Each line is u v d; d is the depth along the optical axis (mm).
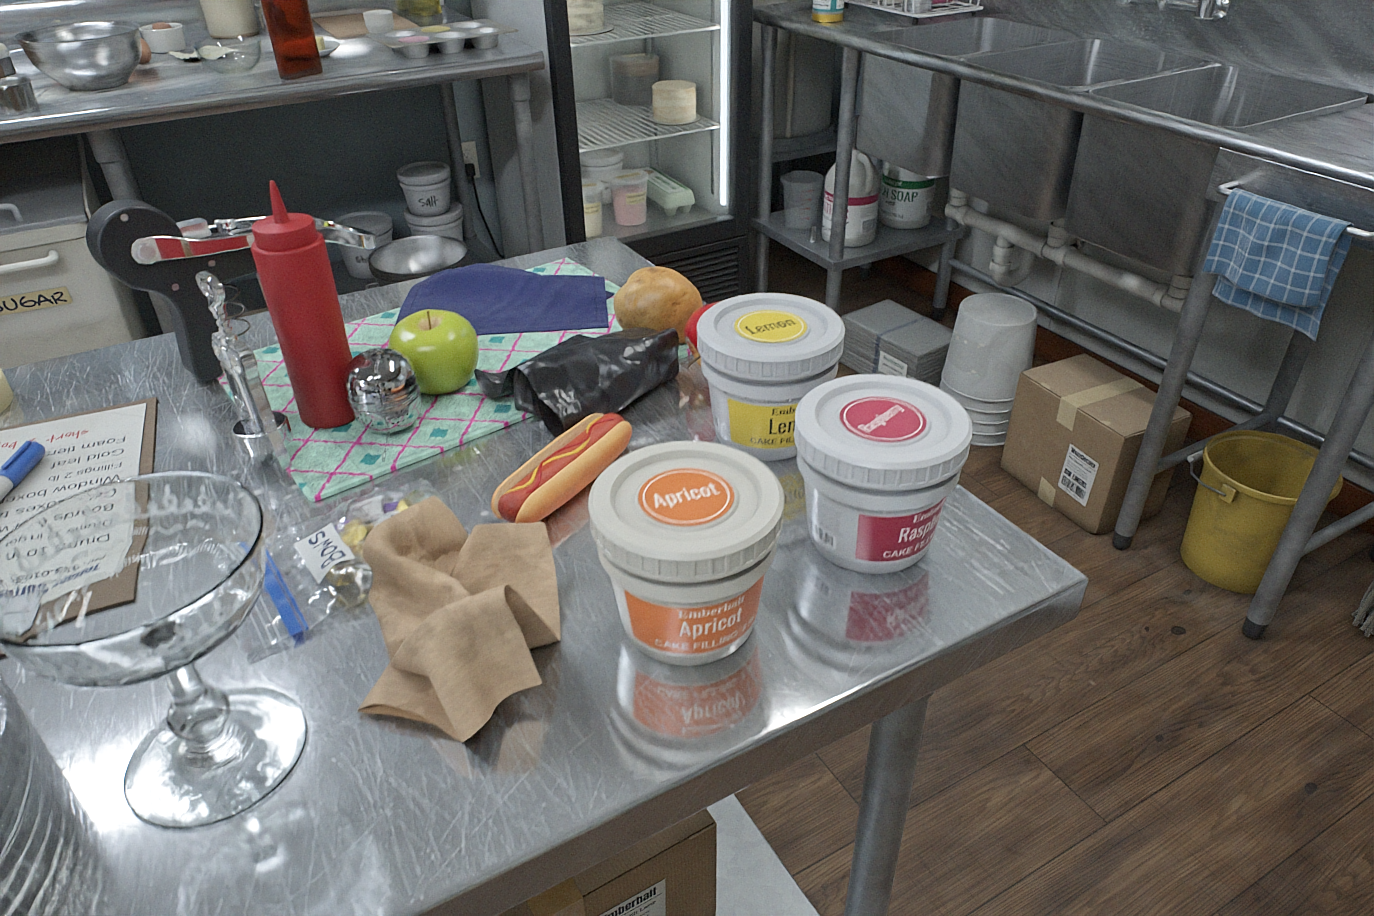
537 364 795
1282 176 1463
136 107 1798
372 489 749
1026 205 1988
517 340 948
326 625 623
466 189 2886
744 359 705
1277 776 1563
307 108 2652
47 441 807
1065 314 2526
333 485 746
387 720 557
